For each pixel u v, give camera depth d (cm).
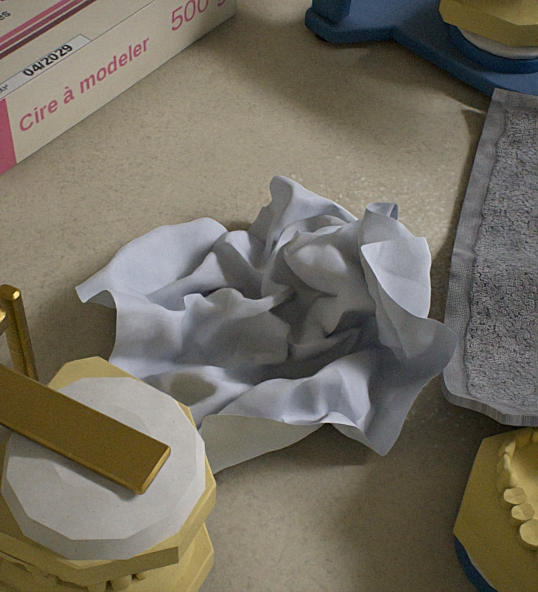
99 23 52.7
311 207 48.3
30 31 52.2
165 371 44.7
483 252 48.9
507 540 36.6
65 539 30.9
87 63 52.4
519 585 36.1
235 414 39.5
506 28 54.3
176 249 47.8
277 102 56.3
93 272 48.3
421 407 44.5
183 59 58.2
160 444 32.0
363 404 42.8
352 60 58.8
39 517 31.1
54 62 50.7
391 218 42.5
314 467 42.4
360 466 42.5
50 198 51.1
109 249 49.2
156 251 46.8
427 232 50.8
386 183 52.8
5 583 35.6
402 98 56.9
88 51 52.0
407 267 41.6
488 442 39.3
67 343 45.7
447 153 54.4
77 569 31.1
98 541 30.8
